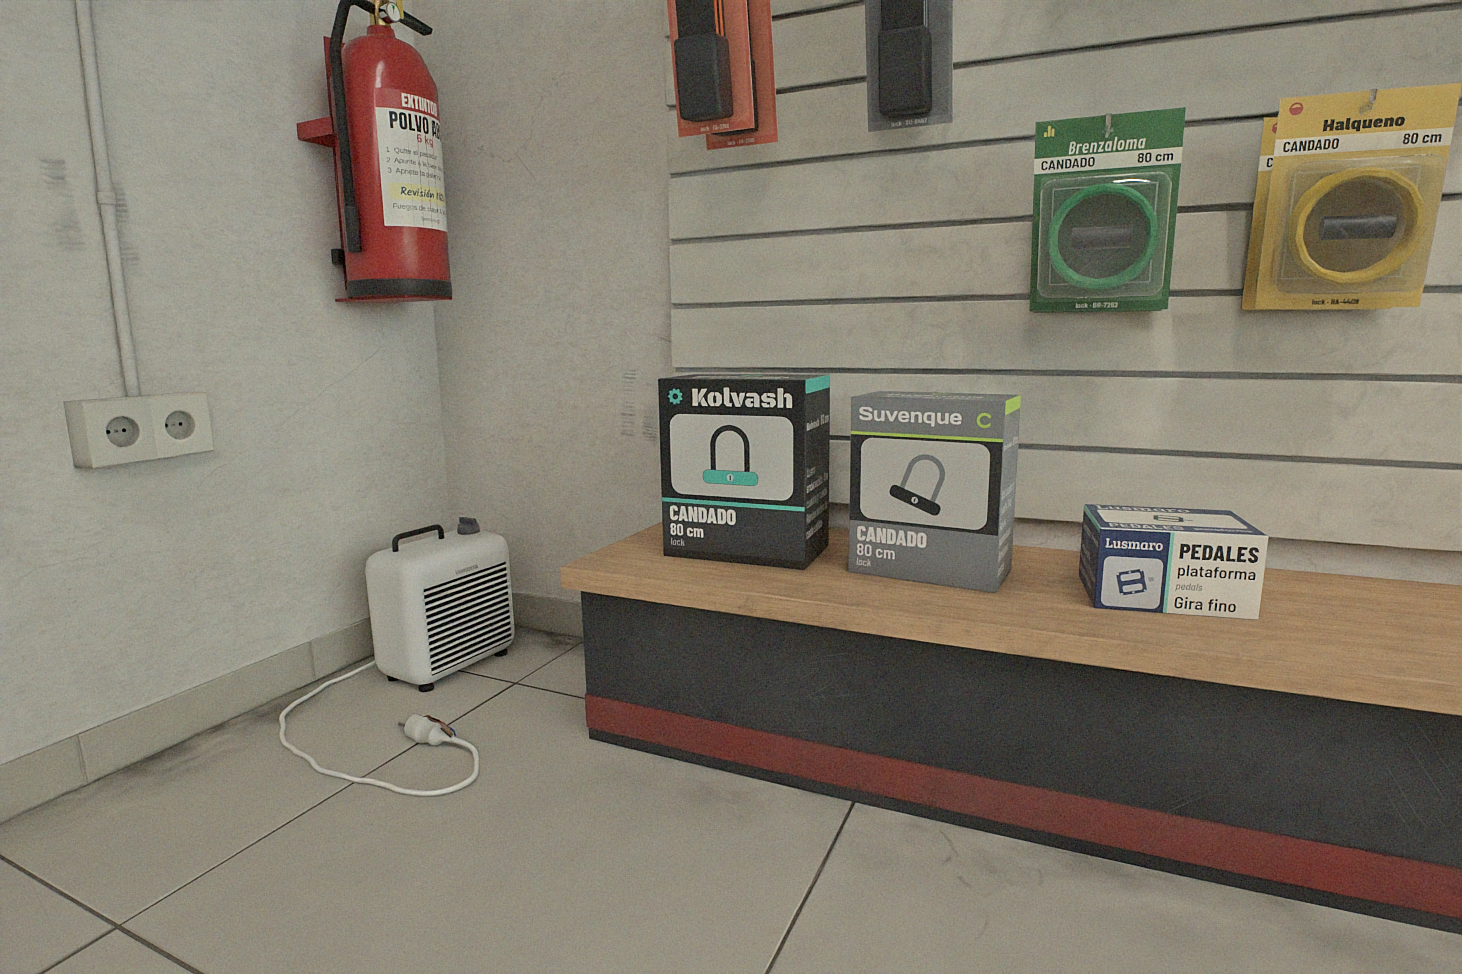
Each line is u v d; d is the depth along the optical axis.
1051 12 0.943
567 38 1.244
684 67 0.953
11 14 0.844
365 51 1.132
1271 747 0.727
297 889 0.782
